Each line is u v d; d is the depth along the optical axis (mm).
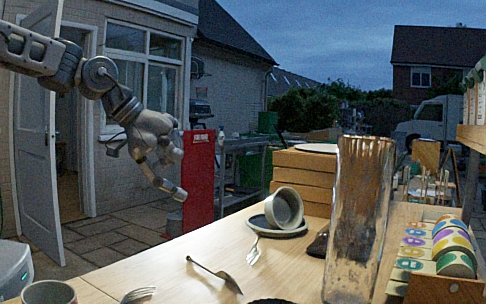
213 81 7210
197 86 6561
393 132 9538
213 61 7134
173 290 528
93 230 3116
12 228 2654
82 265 2334
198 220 3111
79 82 550
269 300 479
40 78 504
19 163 2602
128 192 3954
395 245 722
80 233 3002
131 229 3240
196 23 4604
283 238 791
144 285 537
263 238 790
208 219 3249
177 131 646
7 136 2577
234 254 692
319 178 950
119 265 604
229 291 535
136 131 587
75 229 3089
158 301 489
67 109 6071
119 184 3826
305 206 978
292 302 466
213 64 7146
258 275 596
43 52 478
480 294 367
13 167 2643
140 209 3947
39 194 2338
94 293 488
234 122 8093
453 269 400
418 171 2479
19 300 417
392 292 465
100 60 552
